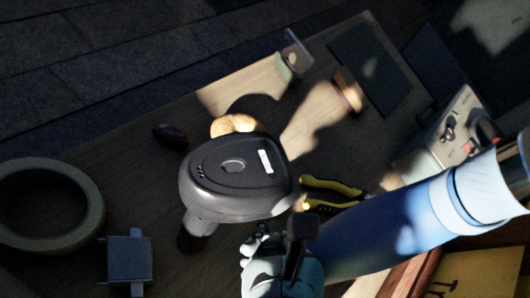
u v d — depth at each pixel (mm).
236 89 392
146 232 289
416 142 471
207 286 305
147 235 289
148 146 313
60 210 259
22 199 247
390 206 174
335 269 234
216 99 372
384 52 606
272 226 286
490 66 1953
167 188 311
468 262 420
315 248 246
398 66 620
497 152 122
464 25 1886
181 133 314
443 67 2114
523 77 1894
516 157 115
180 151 329
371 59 574
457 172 141
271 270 196
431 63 2140
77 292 249
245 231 344
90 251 262
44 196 256
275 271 194
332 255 225
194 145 340
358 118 510
